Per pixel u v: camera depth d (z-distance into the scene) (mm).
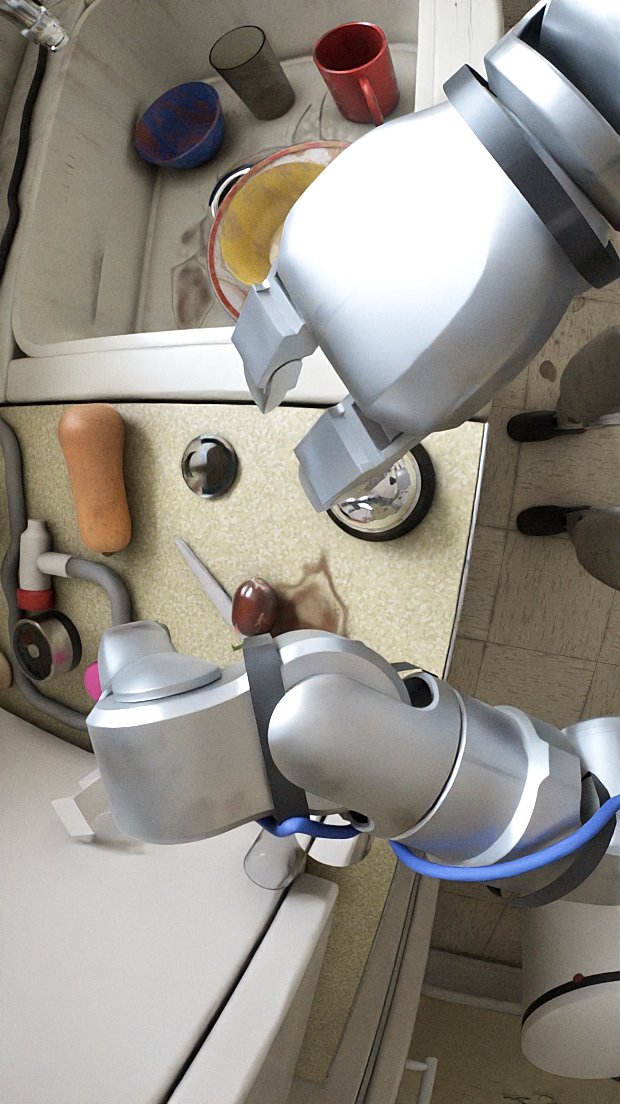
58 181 414
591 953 648
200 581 394
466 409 125
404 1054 577
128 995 227
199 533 395
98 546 385
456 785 131
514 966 1330
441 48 245
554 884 128
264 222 468
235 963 264
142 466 405
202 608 407
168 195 543
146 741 122
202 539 395
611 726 165
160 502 404
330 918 335
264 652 137
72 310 490
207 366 360
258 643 145
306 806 130
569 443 1052
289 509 363
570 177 77
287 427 352
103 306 530
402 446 145
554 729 158
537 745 143
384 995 696
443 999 1233
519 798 134
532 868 122
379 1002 680
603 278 88
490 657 1210
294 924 303
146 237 559
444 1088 922
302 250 125
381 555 344
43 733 494
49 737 489
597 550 554
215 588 391
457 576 327
